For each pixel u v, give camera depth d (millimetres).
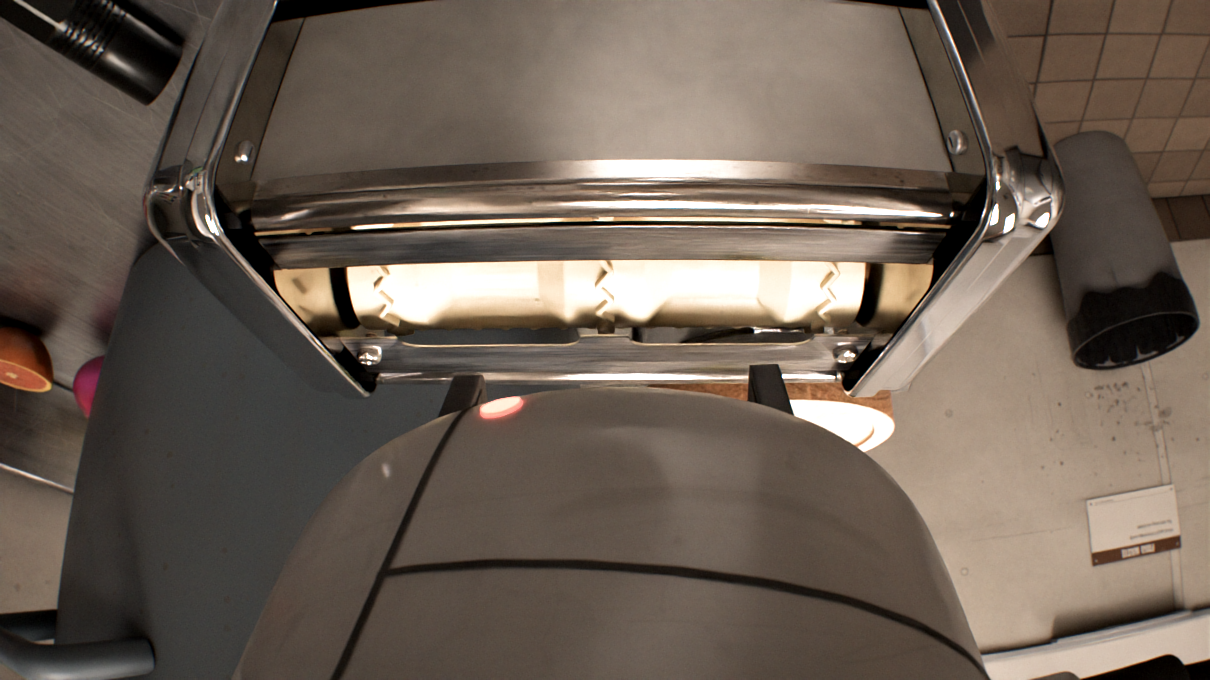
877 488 66
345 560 57
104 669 215
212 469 270
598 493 57
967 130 135
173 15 202
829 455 67
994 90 133
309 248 160
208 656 239
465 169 146
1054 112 1434
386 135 152
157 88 206
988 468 1643
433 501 59
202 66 147
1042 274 1755
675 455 61
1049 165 129
